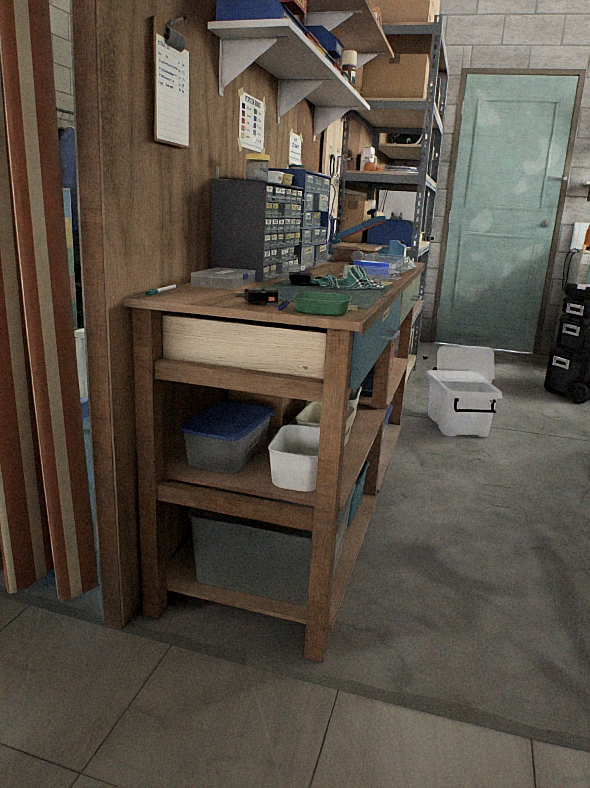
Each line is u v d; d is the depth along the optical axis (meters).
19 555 1.317
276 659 1.331
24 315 1.218
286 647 1.371
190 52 1.323
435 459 2.484
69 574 1.306
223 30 1.385
